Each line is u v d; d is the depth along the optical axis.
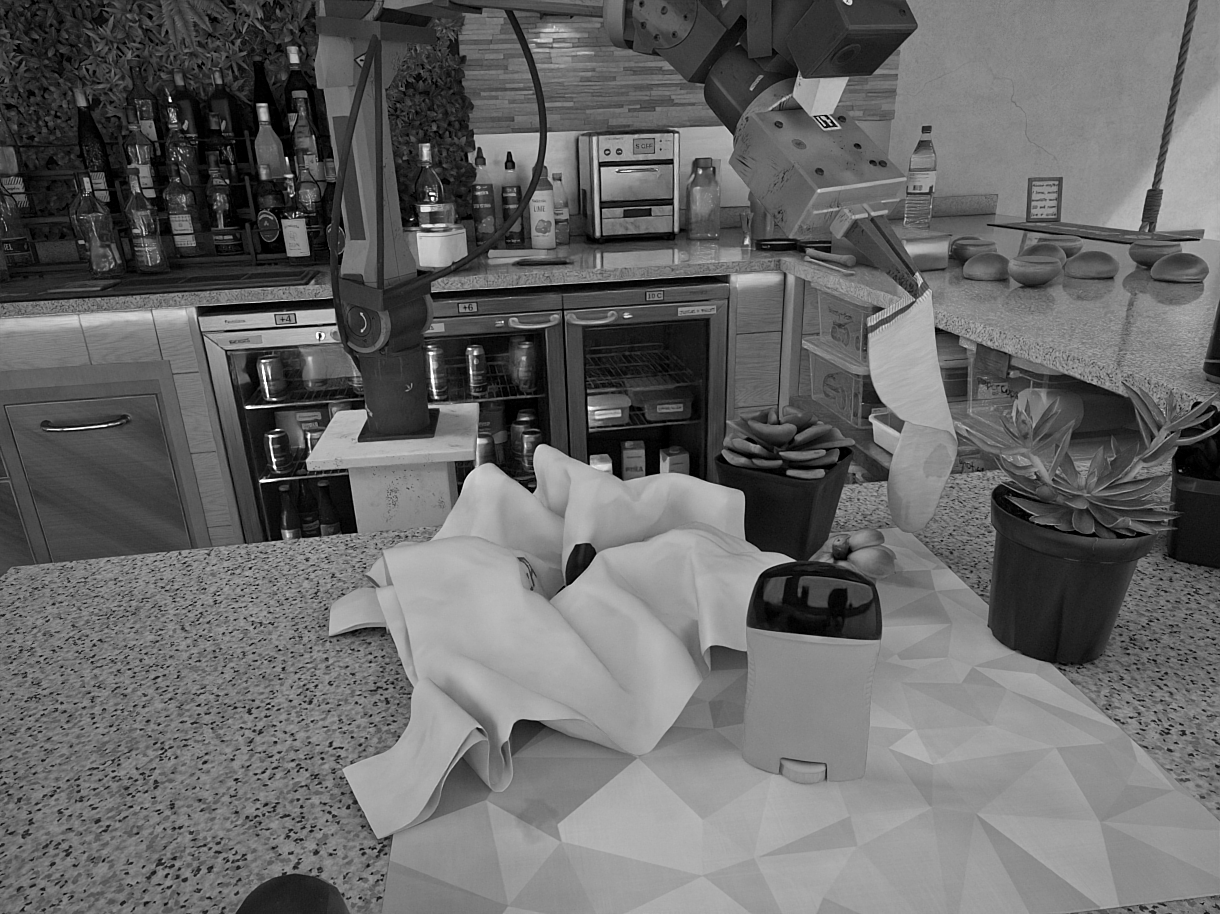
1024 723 0.451
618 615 0.480
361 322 0.817
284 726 0.472
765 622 0.391
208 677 0.519
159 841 0.395
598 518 0.558
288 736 0.464
